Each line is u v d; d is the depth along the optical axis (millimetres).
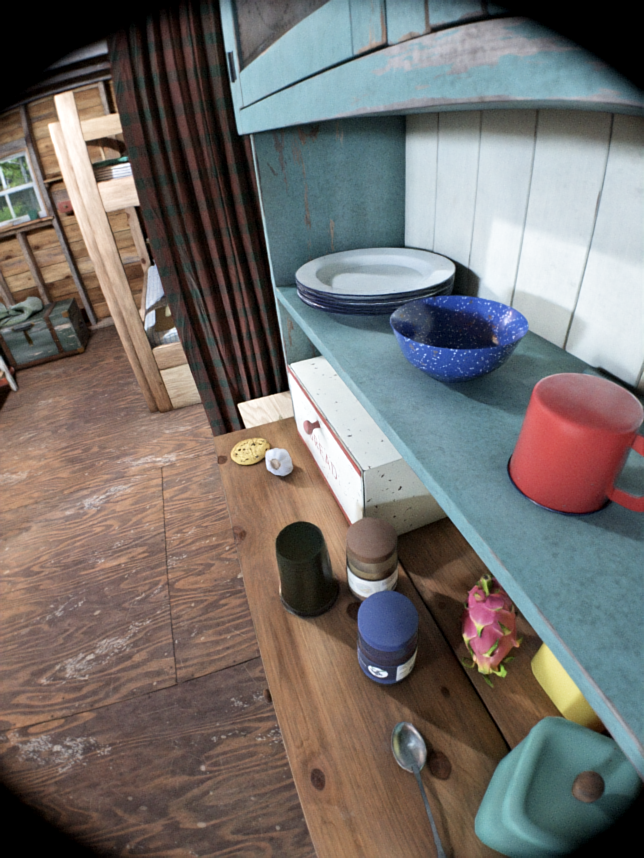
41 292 3619
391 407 439
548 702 485
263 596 641
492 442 382
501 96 143
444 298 513
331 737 480
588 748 324
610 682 212
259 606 628
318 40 265
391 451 604
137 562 1755
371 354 536
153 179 1135
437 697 506
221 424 1727
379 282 658
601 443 267
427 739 469
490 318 496
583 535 293
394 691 517
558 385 306
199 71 992
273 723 1231
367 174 715
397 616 471
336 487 749
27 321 3254
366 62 221
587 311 461
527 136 454
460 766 441
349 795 429
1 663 1400
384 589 586
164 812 1038
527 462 315
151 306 2833
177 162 1128
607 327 442
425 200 702
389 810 413
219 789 1089
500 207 541
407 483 632
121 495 2092
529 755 327
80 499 2090
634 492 319
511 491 333
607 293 428
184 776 1118
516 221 522
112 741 1196
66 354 3503
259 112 472
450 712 490
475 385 460
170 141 1086
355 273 704
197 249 1291
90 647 1455
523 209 503
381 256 740
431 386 465
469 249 633
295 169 673
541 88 124
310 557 540
